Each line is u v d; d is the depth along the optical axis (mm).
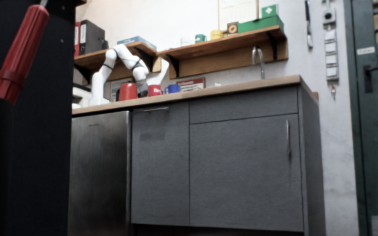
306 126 1910
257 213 1897
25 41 715
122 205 2279
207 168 2067
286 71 2502
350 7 2343
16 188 944
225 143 2031
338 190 2254
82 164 2484
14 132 950
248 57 2619
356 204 2196
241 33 2452
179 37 2967
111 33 3339
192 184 2101
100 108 2464
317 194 2062
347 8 2351
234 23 2576
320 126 2350
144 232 2298
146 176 2264
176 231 2188
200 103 2138
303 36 2473
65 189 1086
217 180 2028
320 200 2139
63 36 1123
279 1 2586
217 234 2059
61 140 1087
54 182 1053
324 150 2321
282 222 1830
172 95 2193
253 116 1970
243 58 2637
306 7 2408
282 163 1864
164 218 2165
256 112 1964
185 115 2178
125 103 2364
